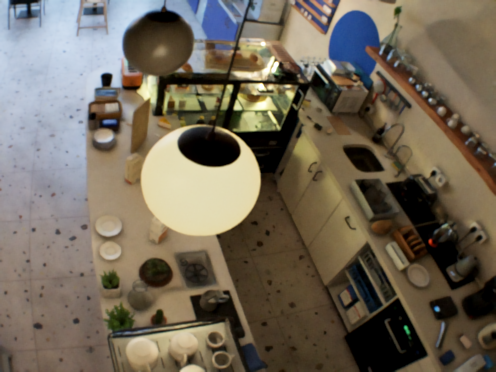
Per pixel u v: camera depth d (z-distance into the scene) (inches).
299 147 128.90
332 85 128.58
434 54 103.11
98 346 91.25
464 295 89.26
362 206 102.90
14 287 95.14
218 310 72.87
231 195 37.92
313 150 121.06
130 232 80.86
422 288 88.22
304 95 122.89
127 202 86.33
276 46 130.65
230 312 73.17
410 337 83.12
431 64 104.95
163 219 39.61
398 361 86.55
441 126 94.21
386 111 126.82
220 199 37.44
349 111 135.28
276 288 119.37
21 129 139.77
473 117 93.24
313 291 121.54
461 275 91.75
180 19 60.07
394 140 124.62
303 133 124.12
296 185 132.67
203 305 70.78
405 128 119.17
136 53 59.11
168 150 38.04
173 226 39.84
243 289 116.40
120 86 117.12
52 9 223.83
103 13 229.44
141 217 84.43
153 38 57.64
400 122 121.05
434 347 76.09
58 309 95.23
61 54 184.88
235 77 110.91
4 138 133.93
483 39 85.47
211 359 47.33
